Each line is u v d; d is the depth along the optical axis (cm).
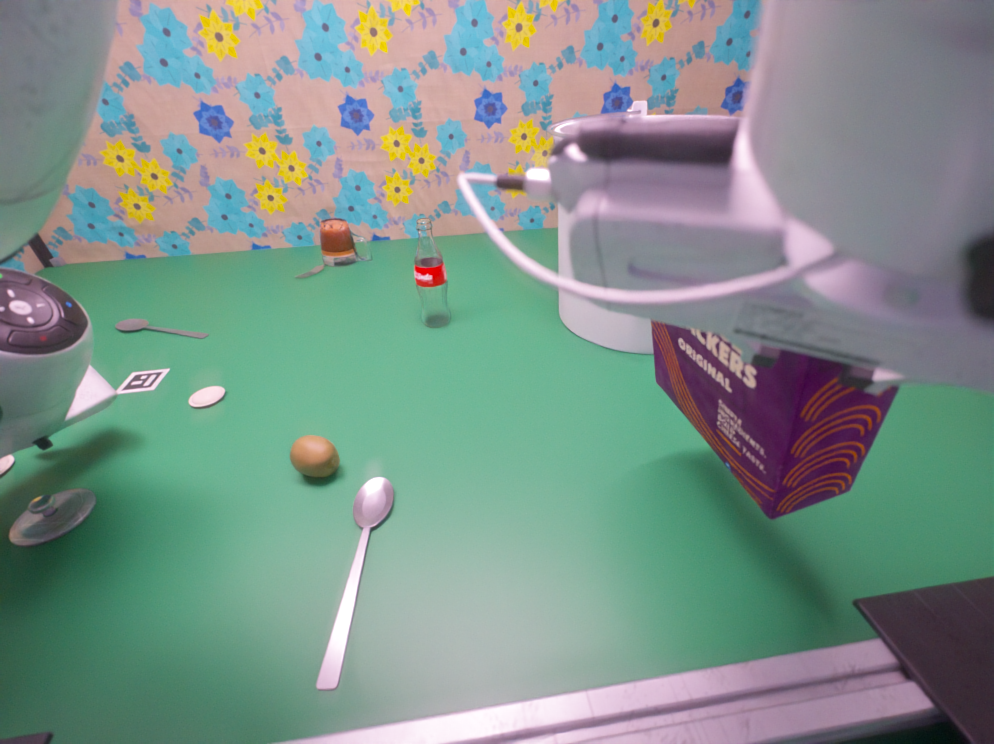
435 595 35.7
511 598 35.2
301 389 59.5
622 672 30.7
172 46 83.3
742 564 37.0
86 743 28.4
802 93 6.5
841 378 19.1
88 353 32.5
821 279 11.1
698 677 26.9
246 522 42.1
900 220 6.5
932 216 6.1
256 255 104.2
